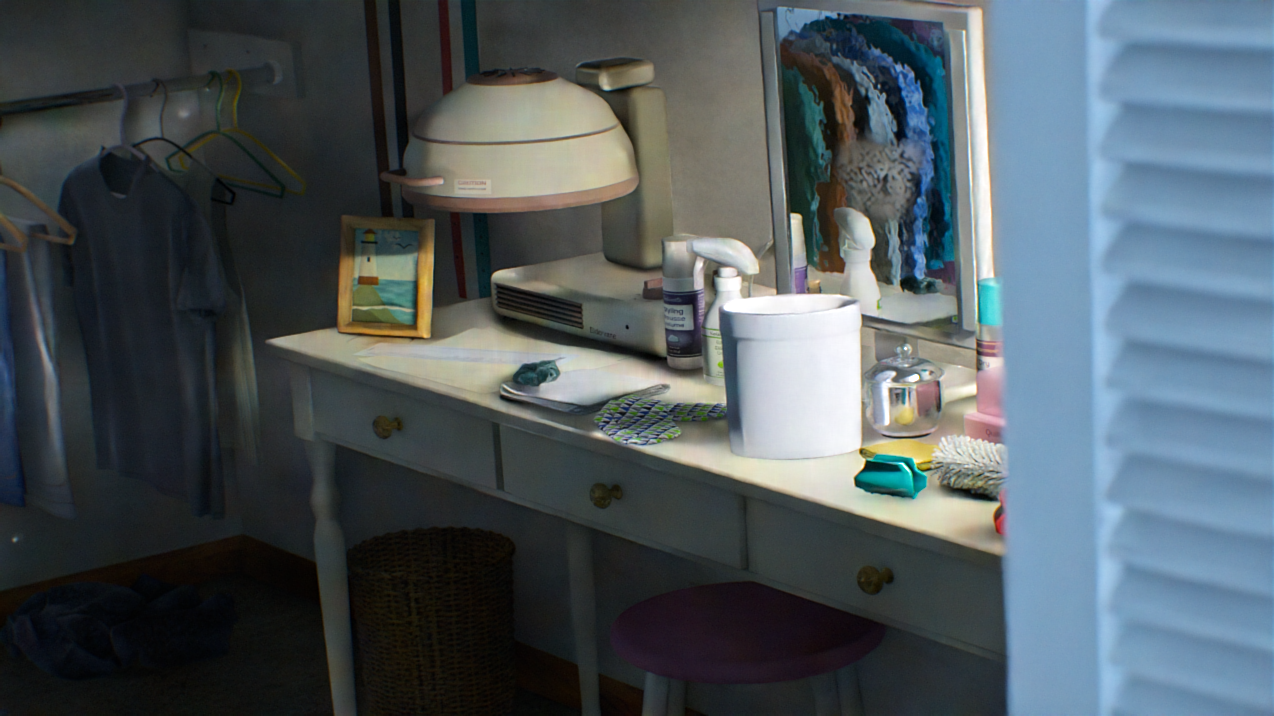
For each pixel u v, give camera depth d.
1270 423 1.147
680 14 3.977
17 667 4.851
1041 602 1.232
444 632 4.407
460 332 3.994
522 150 3.755
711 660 3.472
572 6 4.168
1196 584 1.190
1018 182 1.188
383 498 4.882
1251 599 1.170
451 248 4.553
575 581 4.339
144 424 4.806
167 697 4.673
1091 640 1.217
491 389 3.668
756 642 3.527
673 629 3.589
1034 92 1.171
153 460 4.808
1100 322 1.177
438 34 4.454
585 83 3.942
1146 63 1.143
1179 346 1.172
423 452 3.783
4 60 4.863
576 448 3.504
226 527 5.283
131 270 4.717
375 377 3.794
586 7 4.142
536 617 4.588
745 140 3.924
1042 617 1.234
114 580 5.153
